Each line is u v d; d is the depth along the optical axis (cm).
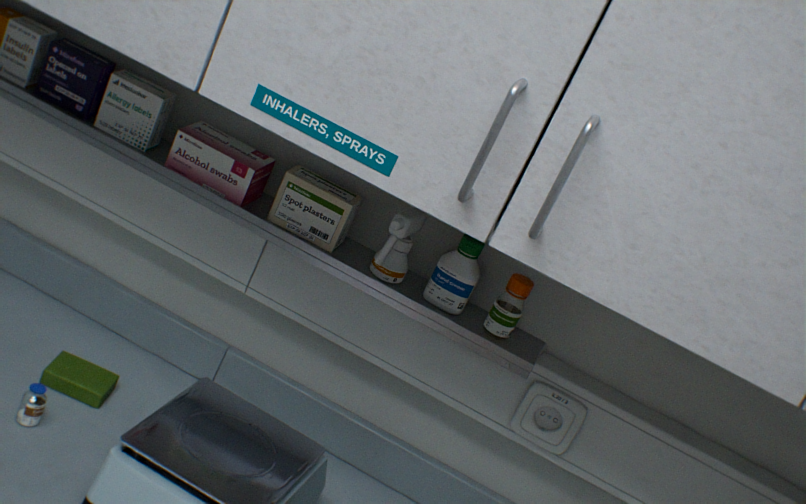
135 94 162.1
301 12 124.3
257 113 128.9
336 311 165.3
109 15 130.8
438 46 121.0
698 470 156.3
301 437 150.5
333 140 127.2
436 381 163.8
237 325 176.7
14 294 179.0
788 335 118.8
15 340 168.8
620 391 161.9
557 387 158.8
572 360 162.7
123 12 130.2
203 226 167.7
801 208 115.0
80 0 131.4
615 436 158.4
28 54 165.3
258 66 127.4
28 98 162.9
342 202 157.4
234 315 176.3
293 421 175.9
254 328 176.0
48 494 144.0
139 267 178.8
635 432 157.4
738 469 155.3
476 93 121.2
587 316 160.3
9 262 182.8
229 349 176.1
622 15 114.9
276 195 159.8
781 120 113.3
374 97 124.5
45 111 162.7
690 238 118.9
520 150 121.5
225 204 158.6
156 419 141.6
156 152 166.0
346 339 166.1
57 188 173.0
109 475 135.7
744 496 155.4
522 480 170.0
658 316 122.1
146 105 162.2
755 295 118.6
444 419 171.0
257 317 175.3
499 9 118.2
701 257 119.1
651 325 122.6
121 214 171.1
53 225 181.2
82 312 181.4
